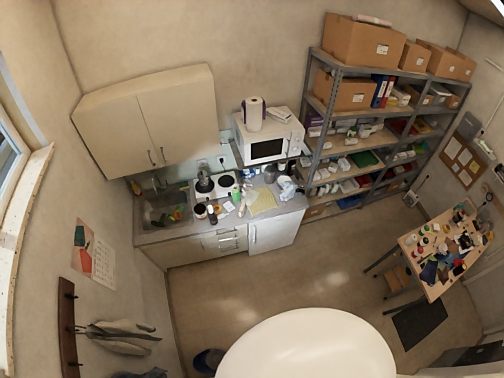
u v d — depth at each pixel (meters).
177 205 2.165
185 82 1.125
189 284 2.341
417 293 2.102
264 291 2.299
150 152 1.407
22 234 0.509
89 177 1.193
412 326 1.839
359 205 2.895
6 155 2.531
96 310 0.866
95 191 1.246
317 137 1.947
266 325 0.363
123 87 1.157
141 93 1.076
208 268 2.473
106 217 1.332
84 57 0.990
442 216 1.813
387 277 2.047
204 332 1.993
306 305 2.177
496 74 1.142
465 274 2.008
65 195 0.892
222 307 2.181
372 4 1.148
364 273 2.368
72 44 0.888
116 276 1.233
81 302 0.771
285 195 2.001
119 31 0.966
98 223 1.197
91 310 0.823
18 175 0.654
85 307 0.785
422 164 2.732
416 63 1.254
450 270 1.427
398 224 2.778
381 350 0.294
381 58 1.174
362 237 2.685
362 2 1.135
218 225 1.835
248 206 1.953
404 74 1.294
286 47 1.372
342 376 0.255
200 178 1.865
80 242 0.935
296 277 2.395
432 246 1.611
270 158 1.676
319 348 0.295
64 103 0.938
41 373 0.326
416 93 1.647
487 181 1.638
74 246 0.869
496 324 1.281
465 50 1.421
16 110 0.587
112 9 0.841
